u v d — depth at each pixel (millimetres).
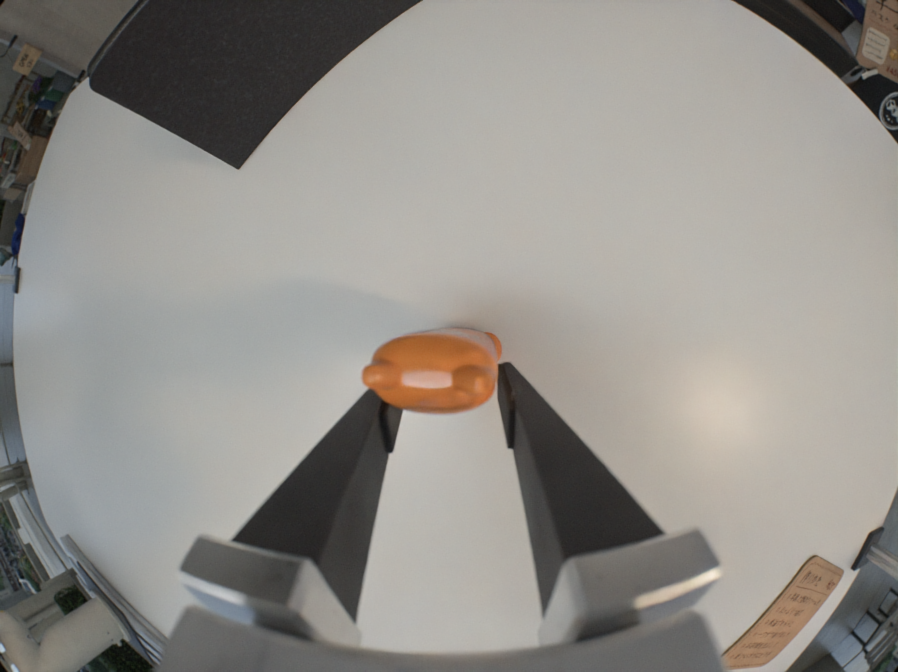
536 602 187
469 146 184
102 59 56
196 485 217
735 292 167
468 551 191
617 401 179
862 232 139
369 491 82
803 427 158
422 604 196
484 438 188
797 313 159
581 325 180
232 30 108
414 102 187
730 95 158
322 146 195
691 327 172
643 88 169
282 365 201
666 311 174
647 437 177
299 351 200
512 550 188
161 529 230
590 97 174
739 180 162
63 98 779
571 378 182
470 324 187
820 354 155
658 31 162
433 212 188
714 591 169
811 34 186
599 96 173
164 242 215
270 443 205
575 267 180
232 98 149
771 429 164
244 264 203
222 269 206
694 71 161
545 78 177
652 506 176
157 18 65
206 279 208
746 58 150
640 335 176
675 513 174
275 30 130
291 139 198
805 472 157
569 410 182
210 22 93
